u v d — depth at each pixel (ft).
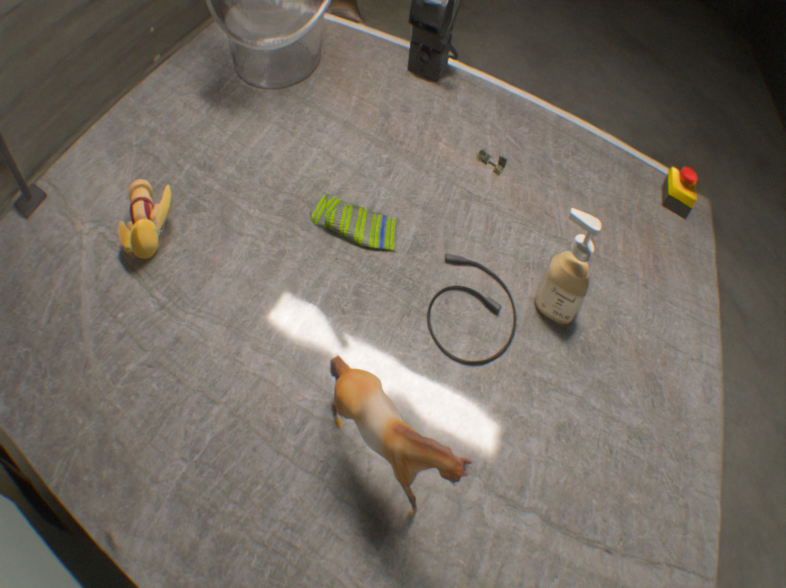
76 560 1.939
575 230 2.777
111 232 2.403
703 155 8.386
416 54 3.344
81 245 2.331
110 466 1.736
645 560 1.752
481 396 2.126
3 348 1.925
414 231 2.621
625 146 3.380
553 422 2.085
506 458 1.975
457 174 2.918
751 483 4.678
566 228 2.776
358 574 1.664
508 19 10.256
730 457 4.861
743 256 6.885
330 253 2.478
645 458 2.014
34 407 1.801
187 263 2.346
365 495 1.835
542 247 2.666
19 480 3.511
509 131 3.238
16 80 4.914
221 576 1.589
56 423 1.785
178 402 1.941
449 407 2.082
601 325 2.411
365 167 2.863
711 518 1.858
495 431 2.039
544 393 2.162
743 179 8.204
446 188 2.837
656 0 13.318
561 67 9.305
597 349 2.325
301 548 1.692
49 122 5.728
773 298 6.443
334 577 1.648
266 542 1.685
